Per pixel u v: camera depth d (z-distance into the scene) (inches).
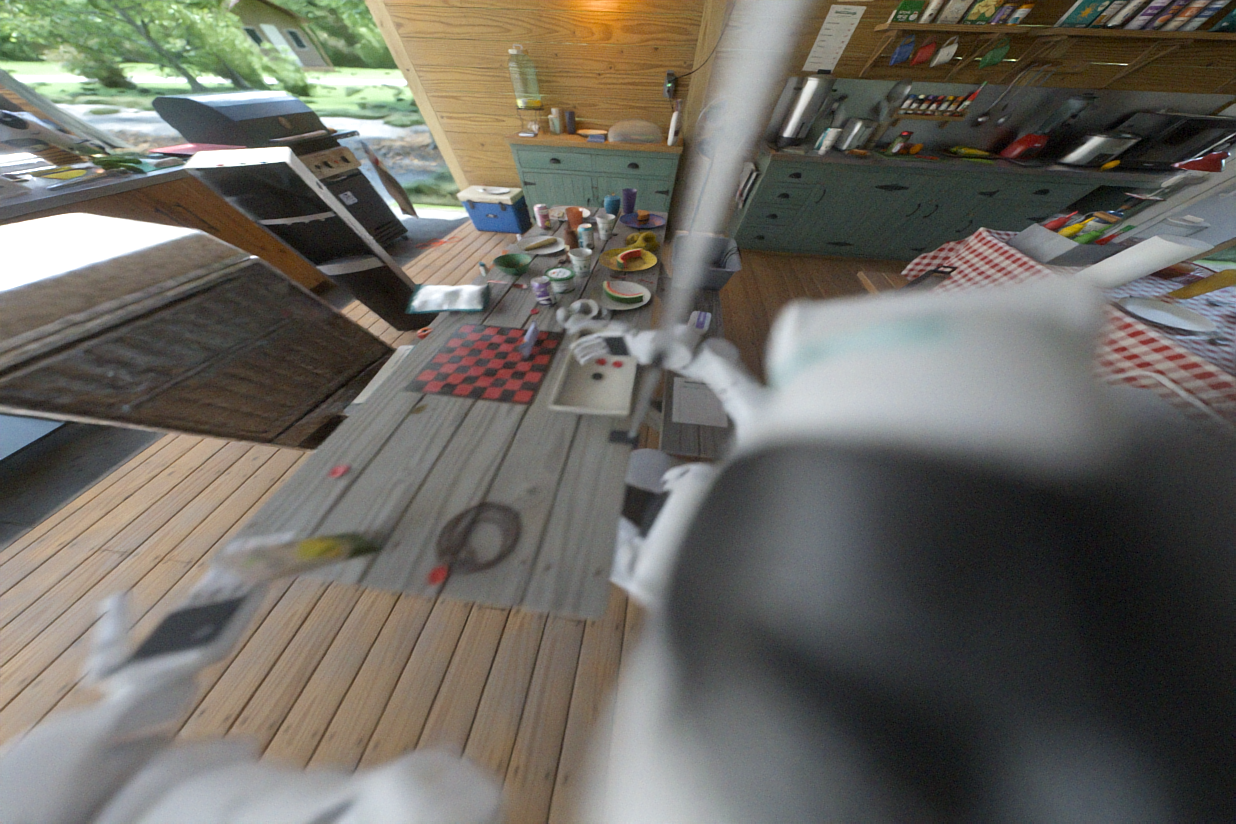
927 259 63.38
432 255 99.06
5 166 46.57
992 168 71.83
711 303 56.52
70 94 330.03
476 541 18.38
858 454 2.84
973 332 3.55
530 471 21.57
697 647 2.52
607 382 27.54
